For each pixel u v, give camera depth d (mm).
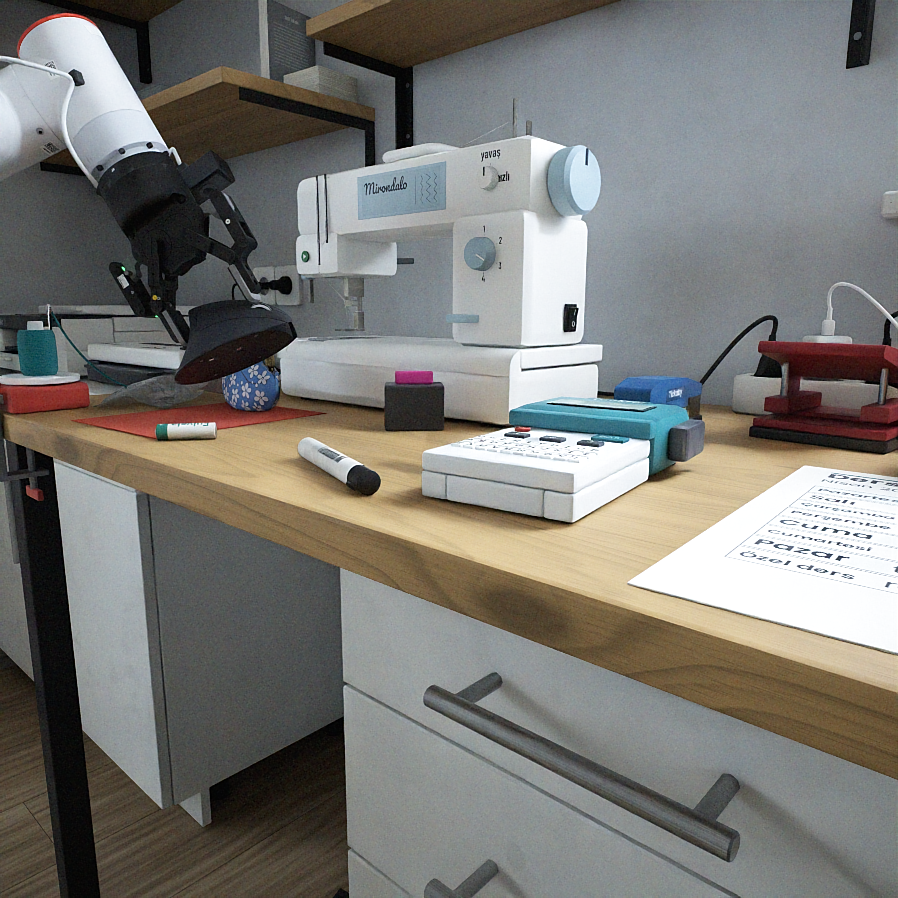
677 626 261
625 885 349
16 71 641
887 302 768
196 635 1121
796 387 694
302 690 1299
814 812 281
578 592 290
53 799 935
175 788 1130
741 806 302
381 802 476
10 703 1551
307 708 1313
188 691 1124
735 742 299
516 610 312
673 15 878
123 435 638
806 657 235
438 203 719
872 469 515
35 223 1636
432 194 723
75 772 936
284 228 1469
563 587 295
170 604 1081
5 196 1584
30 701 1559
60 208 1670
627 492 447
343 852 1131
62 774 923
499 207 672
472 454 413
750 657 243
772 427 630
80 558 1207
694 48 867
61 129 663
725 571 309
